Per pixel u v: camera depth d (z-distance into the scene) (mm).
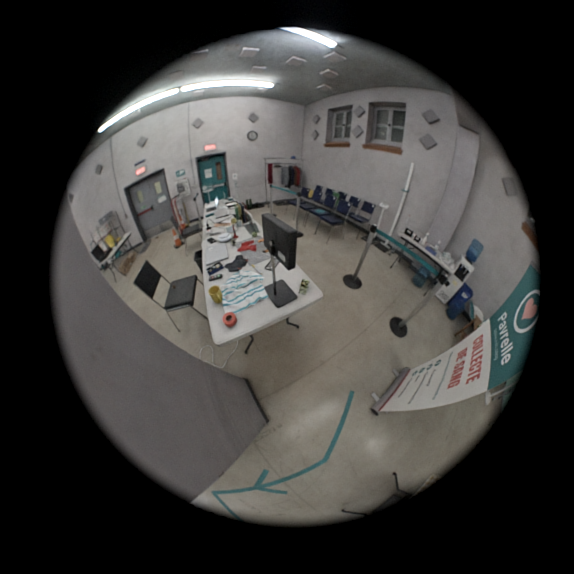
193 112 1433
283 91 1714
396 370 1093
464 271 1272
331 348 1340
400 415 713
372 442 575
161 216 3124
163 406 133
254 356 1243
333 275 2155
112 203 1418
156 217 3015
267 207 4593
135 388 92
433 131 763
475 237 1035
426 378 607
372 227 1420
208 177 3356
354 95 1373
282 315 796
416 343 1290
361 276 2172
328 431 733
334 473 381
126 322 150
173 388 206
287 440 674
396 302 1790
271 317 780
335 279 2092
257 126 2766
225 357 1194
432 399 364
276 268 1087
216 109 1734
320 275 2141
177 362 293
